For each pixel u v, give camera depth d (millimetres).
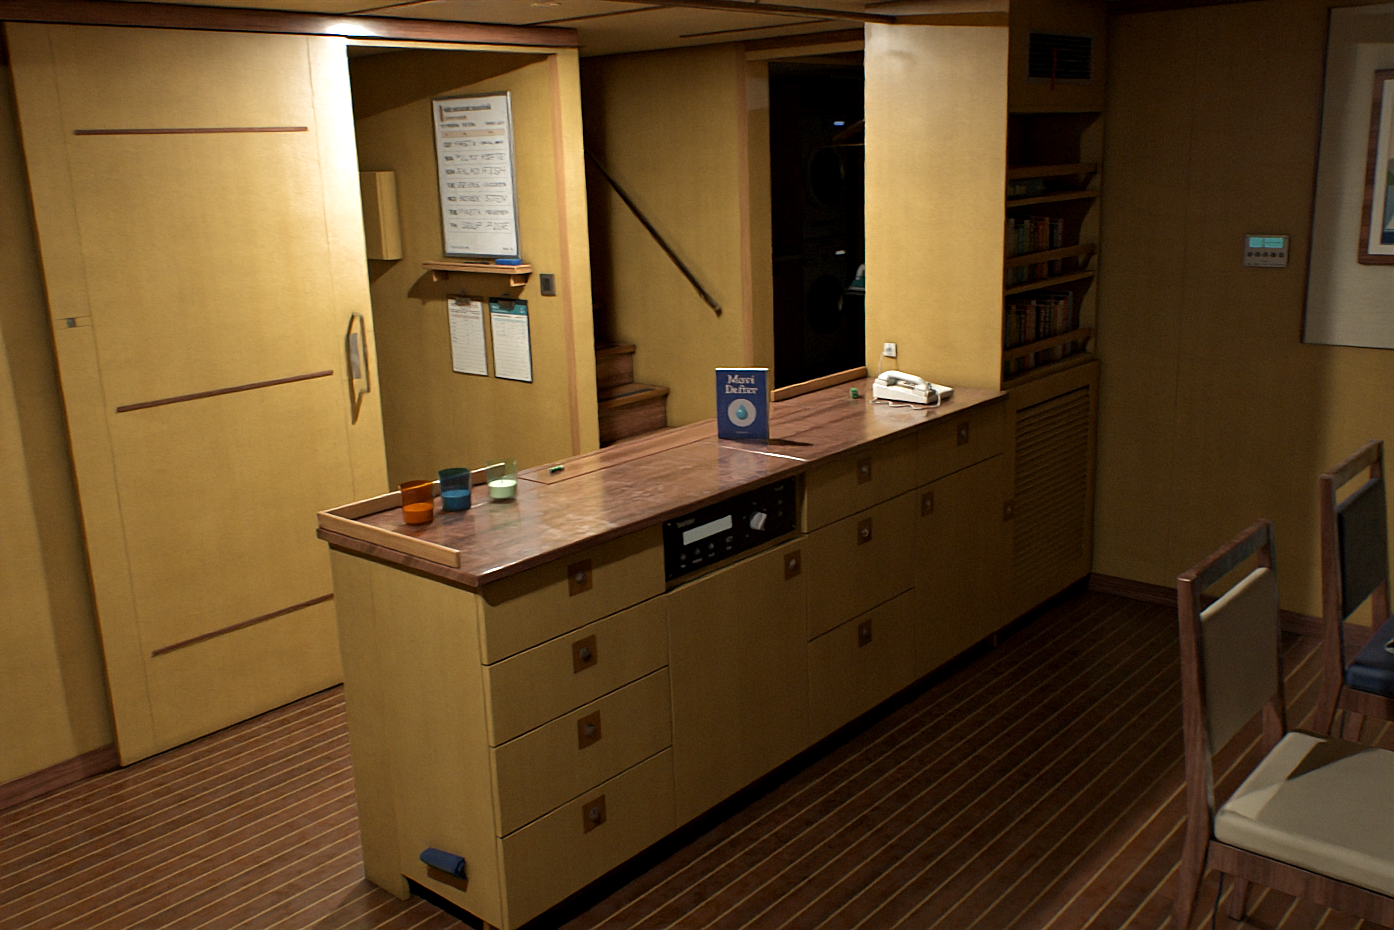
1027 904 2764
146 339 3424
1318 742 2467
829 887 2854
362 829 2922
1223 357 4162
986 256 3885
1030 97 3844
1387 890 2059
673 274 5694
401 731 2721
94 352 3324
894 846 3010
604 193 5875
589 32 4580
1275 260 3981
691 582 2917
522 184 4762
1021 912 2736
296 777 3455
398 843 2827
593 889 2880
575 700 2665
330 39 3718
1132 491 4465
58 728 3427
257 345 3673
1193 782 2247
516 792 2570
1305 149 3871
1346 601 2847
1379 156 3718
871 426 3522
